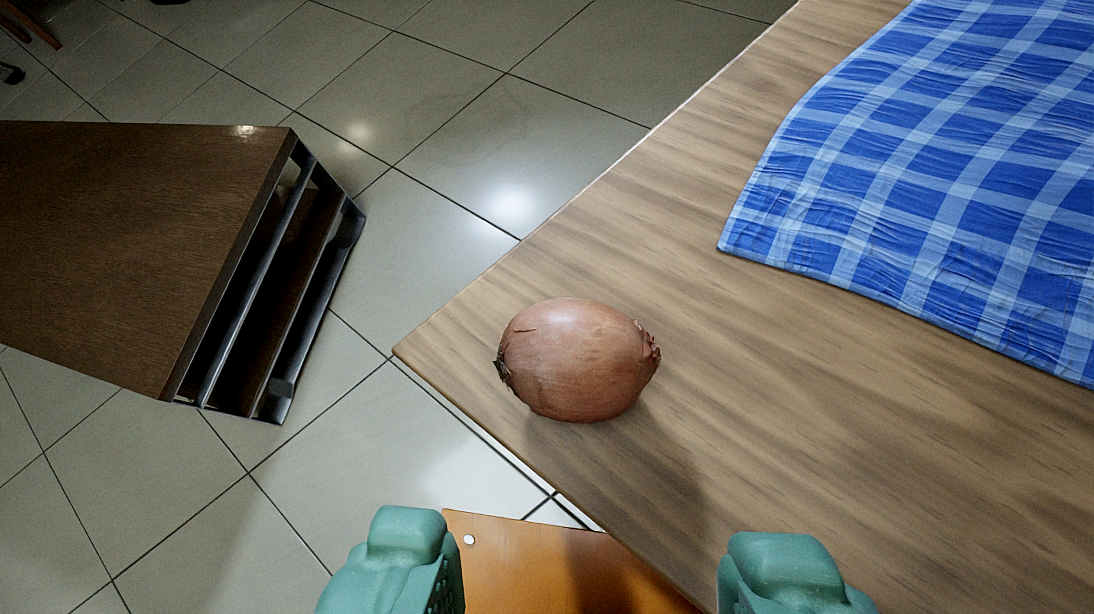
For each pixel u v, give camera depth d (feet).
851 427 0.881
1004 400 0.814
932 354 0.881
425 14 5.612
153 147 3.980
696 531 0.898
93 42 7.948
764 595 0.311
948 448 0.816
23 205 4.257
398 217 4.592
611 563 2.942
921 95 1.070
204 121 6.130
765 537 0.336
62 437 4.830
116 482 4.411
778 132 1.151
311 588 3.498
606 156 4.143
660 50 4.386
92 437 4.707
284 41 6.269
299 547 3.651
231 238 3.292
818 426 0.900
